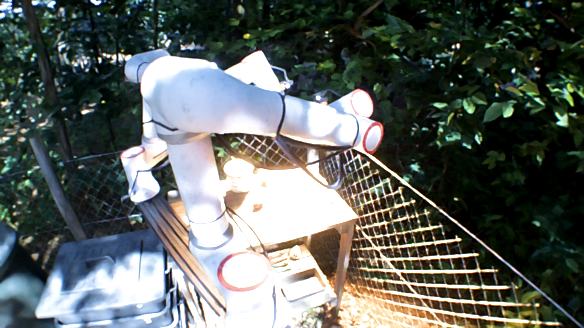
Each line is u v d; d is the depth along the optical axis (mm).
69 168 1751
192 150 500
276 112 426
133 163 1088
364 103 738
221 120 380
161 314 869
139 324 881
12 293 708
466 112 1142
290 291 1432
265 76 918
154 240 1069
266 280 541
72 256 931
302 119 467
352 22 1732
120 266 913
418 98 1318
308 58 2970
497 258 1464
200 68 372
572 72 651
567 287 1118
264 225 1084
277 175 1428
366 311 1526
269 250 2044
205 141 516
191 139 481
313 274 1535
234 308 555
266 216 1136
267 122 423
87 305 752
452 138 1016
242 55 1725
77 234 1412
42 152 1150
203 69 372
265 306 570
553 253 803
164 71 397
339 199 1229
